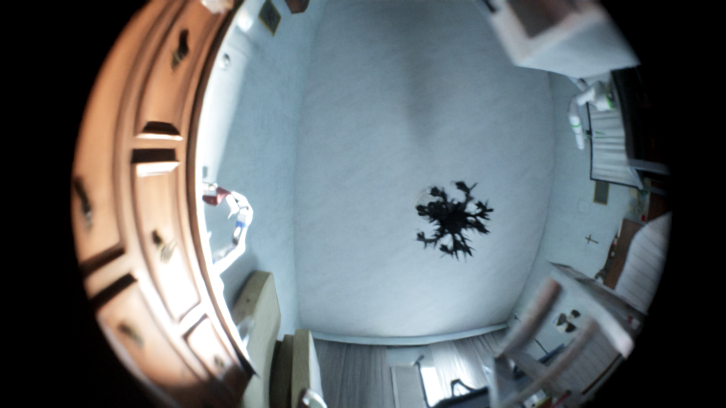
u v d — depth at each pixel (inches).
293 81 69.29
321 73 82.39
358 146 89.51
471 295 106.08
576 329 26.45
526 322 14.29
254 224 56.94
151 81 4.64
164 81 6.38
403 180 92.57
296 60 65.58
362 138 88.87
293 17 47.83
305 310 105.93
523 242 100.52
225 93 32.27
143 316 4.21
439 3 72.19
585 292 6.82
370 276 101.34
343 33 77.84
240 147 44.67
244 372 16.31
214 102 29.48
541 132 87.72
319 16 70.44
